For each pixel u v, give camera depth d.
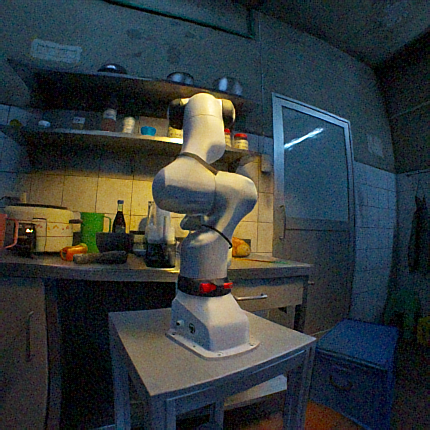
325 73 1.957
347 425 0.901
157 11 1.394
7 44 1.095
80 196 1.223
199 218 1.169
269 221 1.622
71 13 1.219
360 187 1.991
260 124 1.646
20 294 0.604
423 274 1.894
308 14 1.719
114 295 1.256
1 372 0.572
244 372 0.378
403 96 2.112
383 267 2.078
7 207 0.737
